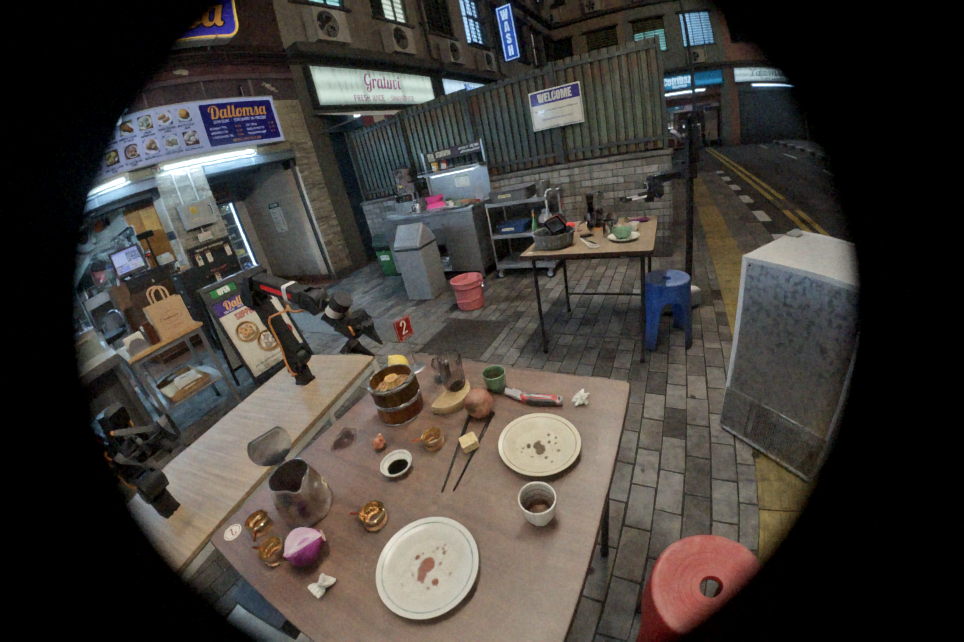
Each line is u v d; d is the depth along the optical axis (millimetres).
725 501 1181
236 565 595
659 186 2163
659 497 1284
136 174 3219
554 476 671
